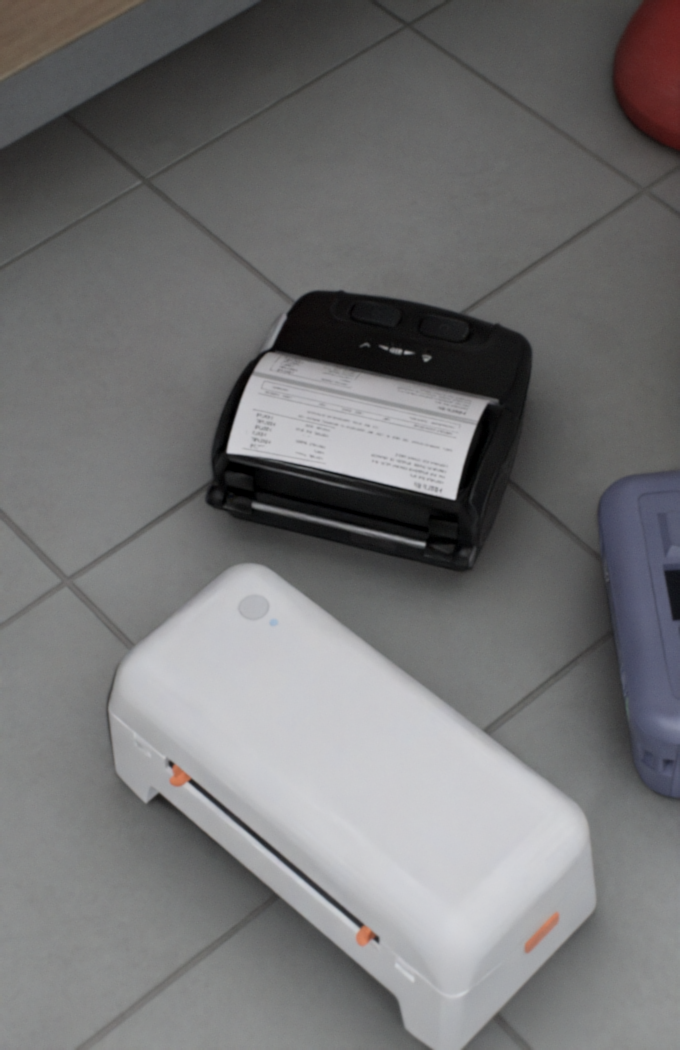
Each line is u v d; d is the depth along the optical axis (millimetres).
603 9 1248
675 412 1051
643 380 1065
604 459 1034
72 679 966
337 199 1157
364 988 865
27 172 1181
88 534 1018
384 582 993
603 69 1215
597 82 1208
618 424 1047
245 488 992
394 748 835
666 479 955
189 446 1050
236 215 1152
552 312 1097
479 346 1017
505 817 813
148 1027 858
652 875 891
